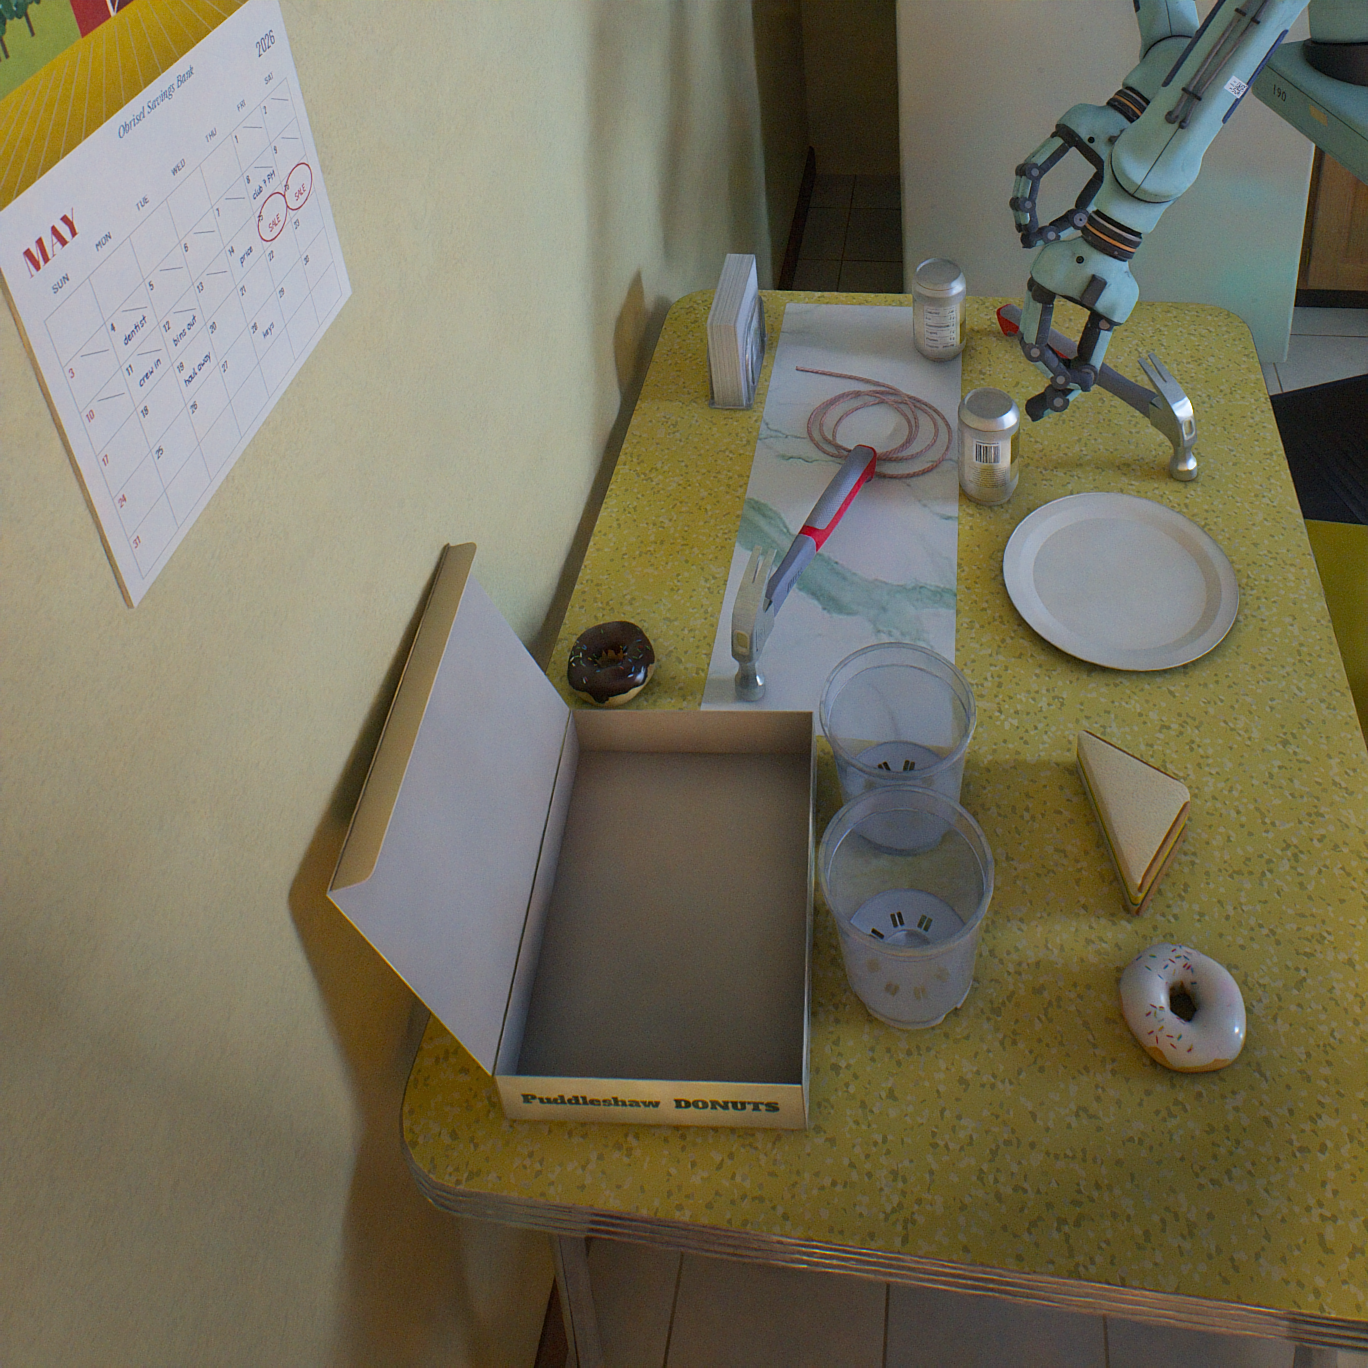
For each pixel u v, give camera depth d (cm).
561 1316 142.6
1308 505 209.0
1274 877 110.3
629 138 173.0
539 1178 95.3
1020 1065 99.4
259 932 84.7
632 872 114.4
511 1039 100.4
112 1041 70.3
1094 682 127.8
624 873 114.4
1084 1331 143.4
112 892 70.3
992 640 132.9
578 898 112.8
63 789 66.5
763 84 279.0
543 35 138.9
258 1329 84.7
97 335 68.4
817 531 139.3
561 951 109.0
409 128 106.4
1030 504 148.5
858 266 319.2
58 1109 66.2
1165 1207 91.2
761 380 170.4
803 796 119.5
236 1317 82.2
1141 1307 88.2
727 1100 95.5
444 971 95.3
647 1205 93.4
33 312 63.7
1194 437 147.9
